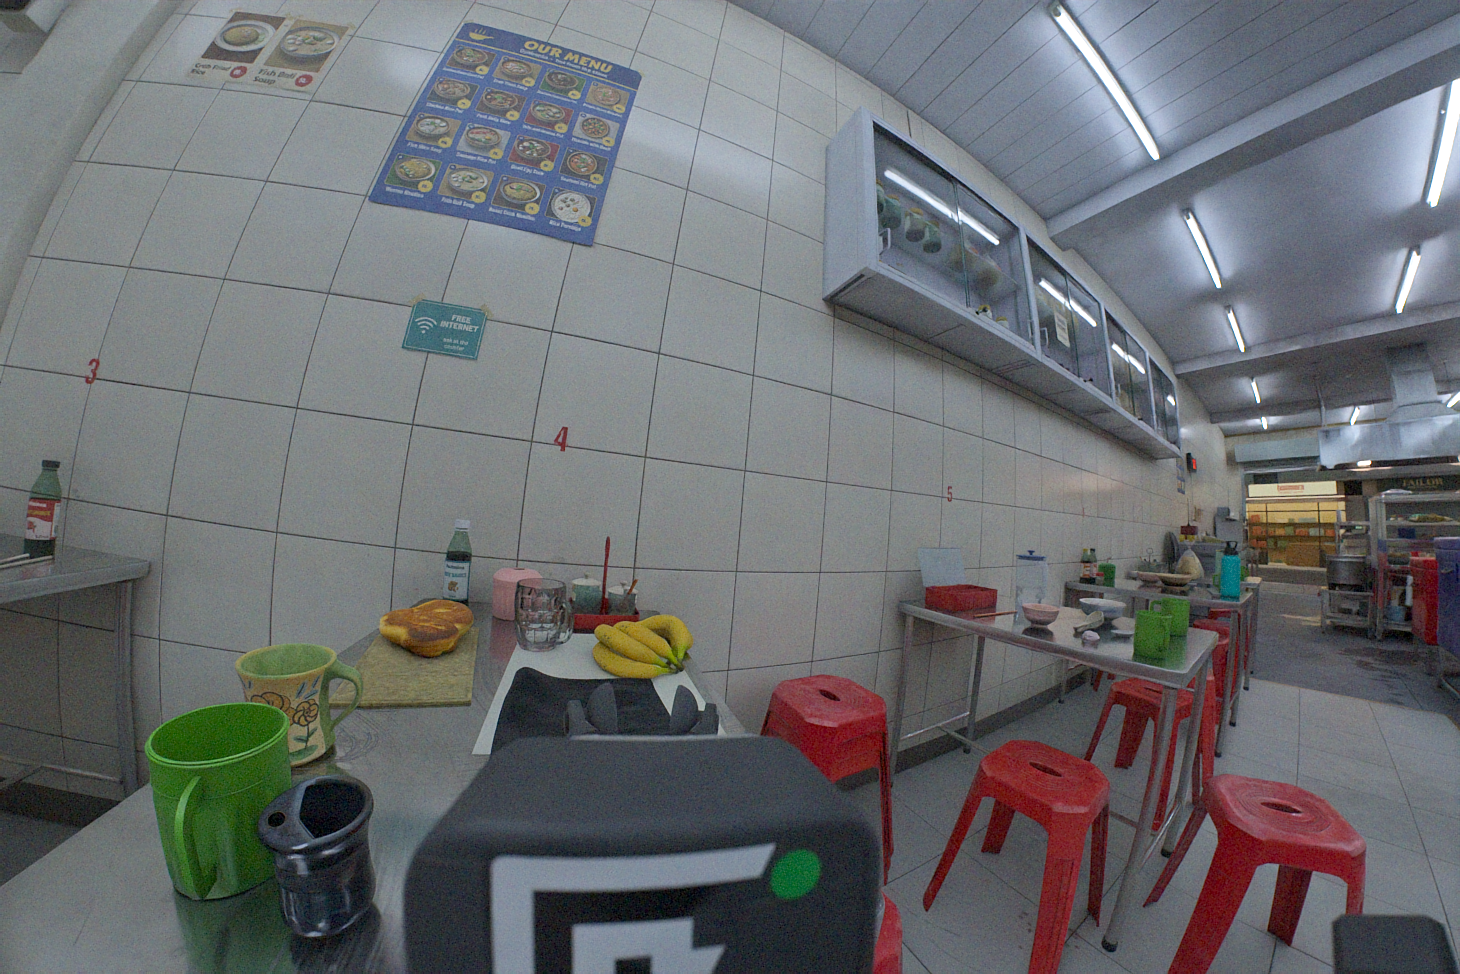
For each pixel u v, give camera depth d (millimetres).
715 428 1157
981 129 1814
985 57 1410
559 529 953
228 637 576
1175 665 628
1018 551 1798
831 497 1314
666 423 1096
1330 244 1598
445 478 843
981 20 1246
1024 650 1794
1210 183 1517
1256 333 2860
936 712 1478
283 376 679
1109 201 1944
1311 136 1013
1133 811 962
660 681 587
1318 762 896
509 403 922
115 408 476
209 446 590
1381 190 1098
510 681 499
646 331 1089
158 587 507
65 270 396
